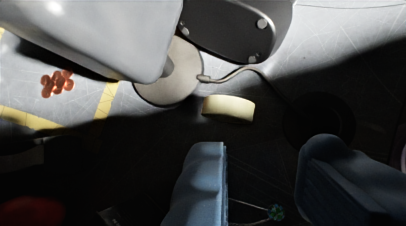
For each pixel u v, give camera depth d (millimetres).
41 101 318
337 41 242
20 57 339
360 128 223
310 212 99
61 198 285
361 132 222
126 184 268
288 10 209
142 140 273
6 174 280
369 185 75
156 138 270
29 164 232
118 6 127
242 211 235
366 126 222
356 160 90
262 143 241
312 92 237
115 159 277
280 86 247
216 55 270
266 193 232
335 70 237
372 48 233
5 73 339
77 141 281
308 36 250
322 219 89
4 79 337
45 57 329
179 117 268
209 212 61
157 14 156
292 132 234
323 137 95
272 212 222
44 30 108
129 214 195
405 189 74
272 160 236
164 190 257
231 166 245
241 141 247
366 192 73
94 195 275
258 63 236
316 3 254
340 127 226
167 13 165
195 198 68
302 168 101
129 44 140
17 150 264
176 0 170
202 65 266
